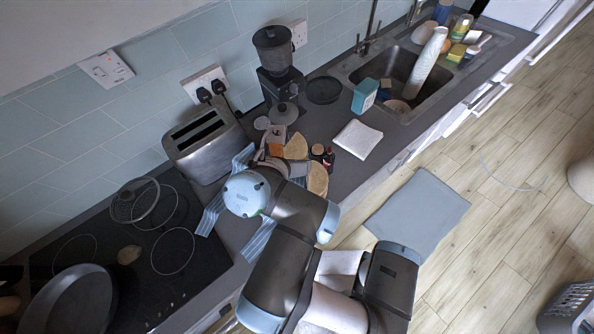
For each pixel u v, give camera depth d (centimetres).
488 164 163.9
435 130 123.4
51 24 24.2
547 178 154.0
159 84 62.6
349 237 148.0
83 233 71.3
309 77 99.4
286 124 62.0
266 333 21.1
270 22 71.0
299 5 73.4
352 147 76.6
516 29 101.1
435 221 146.7
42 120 51.6
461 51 93.1
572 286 117.8
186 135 63.6
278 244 24.4
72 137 58.0
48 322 58.6
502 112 186.2
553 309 113.0
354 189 69.7
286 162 39.0
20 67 24.9
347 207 121.4
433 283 129.8
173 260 63.9
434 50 84.7
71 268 61.5
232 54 70.4
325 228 26.7
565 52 214.0
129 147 70.2
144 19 28.9
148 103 64.4
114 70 51.1
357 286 53.2
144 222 71.0
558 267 127.3
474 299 123.9
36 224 68.4
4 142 50.0
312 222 25.8
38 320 57.9
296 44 80.2
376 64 107.0
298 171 41.5
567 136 168.6
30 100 47.9
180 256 64.3
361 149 75.8
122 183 78.0
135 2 27.2
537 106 185.5
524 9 98.0
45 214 68.0
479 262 132.7
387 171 122.9
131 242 68.0
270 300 21.8
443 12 103.0
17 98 46.4
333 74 98.2
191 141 64.6
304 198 26.7
